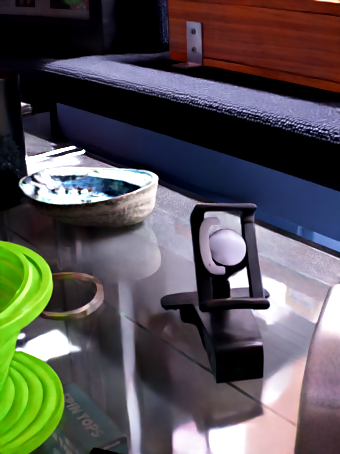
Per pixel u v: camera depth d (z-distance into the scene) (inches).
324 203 27.28
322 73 30.53
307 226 28.39
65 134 42.32
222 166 31.57
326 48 29.90
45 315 19.24
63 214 23.87
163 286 30.98
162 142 34.65
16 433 14.34
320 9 29.45
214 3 34.66
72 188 27.06
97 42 41.95
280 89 31.08
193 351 30.55
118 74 35.34
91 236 34.97
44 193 26.40
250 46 33.58
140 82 33.40
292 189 28.48
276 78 32.87
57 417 14.91
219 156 31.53
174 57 38.45
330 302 12.64
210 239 17.18
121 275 33.67
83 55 44.39
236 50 34.44
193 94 30.54
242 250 17.22
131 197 23.73
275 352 26.09
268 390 27.07
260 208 30.35
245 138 27.84
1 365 14.19
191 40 36.75
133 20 42.05
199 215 17.34
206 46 36.11
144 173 26.11
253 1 32.48
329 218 27.29
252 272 17.08
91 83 35.94
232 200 32.60
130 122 34.32
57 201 26.46
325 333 11.71
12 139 26.27
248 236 17.46
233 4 33.68
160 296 31.41
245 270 24.37
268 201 29.82
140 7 41.12
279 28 31.72
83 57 41.16
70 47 44.63
